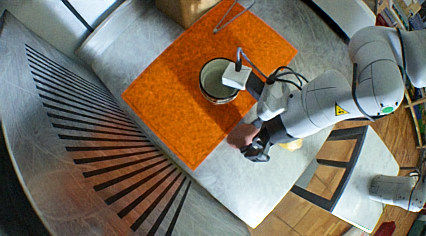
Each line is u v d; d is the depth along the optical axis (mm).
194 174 459
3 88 81
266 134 341
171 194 286
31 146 94
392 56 112
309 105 228
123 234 118
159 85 486
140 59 502
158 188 266
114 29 477
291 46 503
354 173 417
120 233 116
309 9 532
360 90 144
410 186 195
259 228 1262
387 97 115
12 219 54
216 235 262
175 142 466
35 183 75
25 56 153
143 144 404
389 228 910
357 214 395
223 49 500
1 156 62
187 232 206
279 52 499
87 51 446
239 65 270
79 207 102
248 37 505
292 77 494
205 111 476
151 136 473
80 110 242
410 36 77
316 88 217
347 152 1337
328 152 1341
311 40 512
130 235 124
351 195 407
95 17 429
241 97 481
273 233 1252
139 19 522
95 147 203
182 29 514
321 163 1113
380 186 351
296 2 535
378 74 120
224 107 478
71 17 351
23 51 151
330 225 1239
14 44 126
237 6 522
